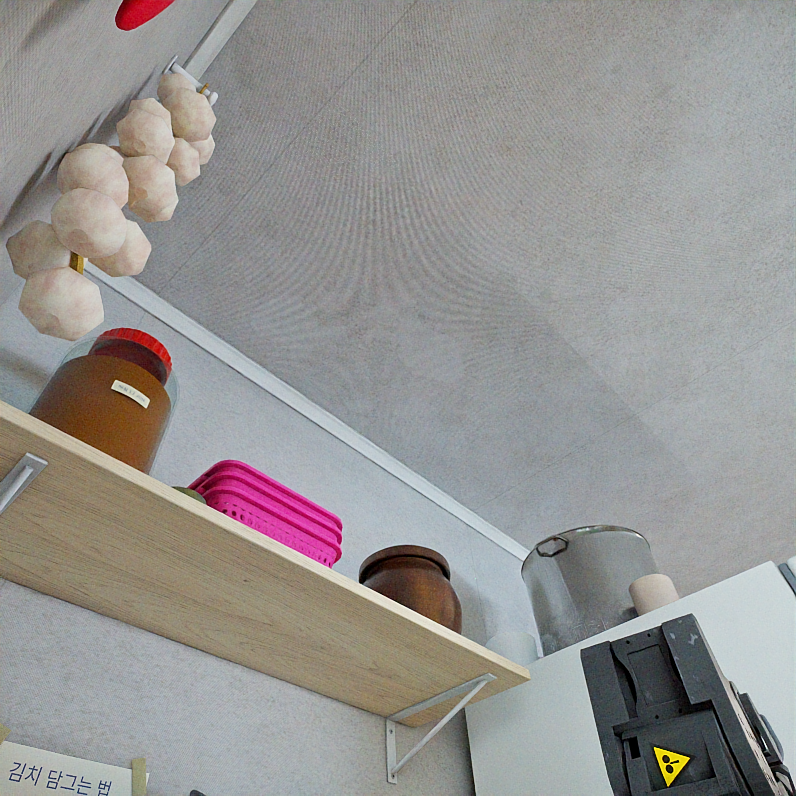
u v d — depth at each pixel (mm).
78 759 672
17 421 558
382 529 1385
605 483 1675
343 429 1471
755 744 353
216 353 1280
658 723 369
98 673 741
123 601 766
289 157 1043
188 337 1244
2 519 647
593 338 1336
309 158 1046
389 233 1146
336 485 1347
